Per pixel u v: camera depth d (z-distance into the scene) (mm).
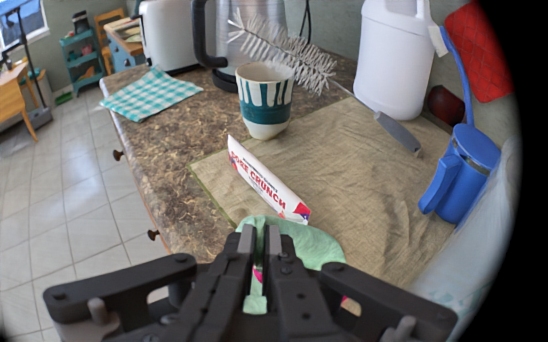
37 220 1406
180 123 446
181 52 583
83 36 2492
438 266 202
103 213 1464
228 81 528
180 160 372
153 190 330
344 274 80
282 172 339
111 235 1339
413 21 297
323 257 223
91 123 2313
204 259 252
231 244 119
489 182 181
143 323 73
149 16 520
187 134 420
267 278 101
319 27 718
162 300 92
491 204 241
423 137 377
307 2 583
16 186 1673
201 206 306
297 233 168
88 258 1214
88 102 2699
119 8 2866
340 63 638
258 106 343
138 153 391
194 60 611
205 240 270
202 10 403
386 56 363
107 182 1673
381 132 394
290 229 161
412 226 251
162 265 86
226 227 282
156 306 88
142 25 567
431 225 245
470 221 232
